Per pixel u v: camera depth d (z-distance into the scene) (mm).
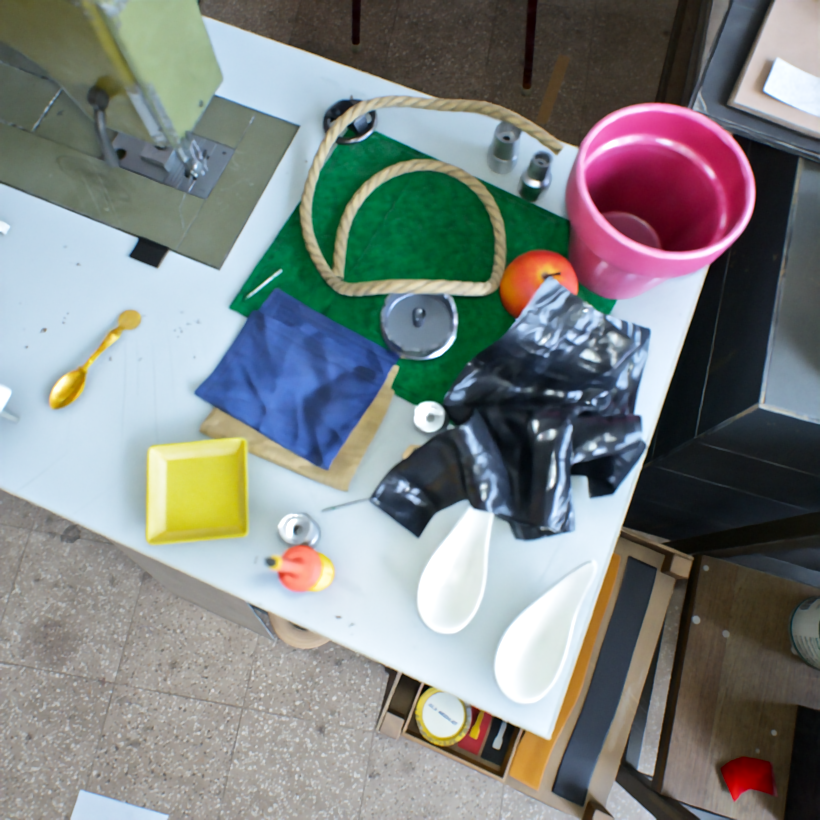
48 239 645
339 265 620
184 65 514
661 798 911
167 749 1210
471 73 1621
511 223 644
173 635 1264
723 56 678
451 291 541
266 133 677
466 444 495
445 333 555
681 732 942
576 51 1638
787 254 639
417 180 657
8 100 689
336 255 623
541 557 560
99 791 1192
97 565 1301
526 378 582
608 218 632
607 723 779
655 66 1625
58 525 1322
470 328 613
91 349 613
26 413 596
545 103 1594
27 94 691
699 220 571
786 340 614
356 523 569
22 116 684
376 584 555
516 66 1626
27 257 639
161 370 607
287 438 575
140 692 1237
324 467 568
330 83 694
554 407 539
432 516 568
